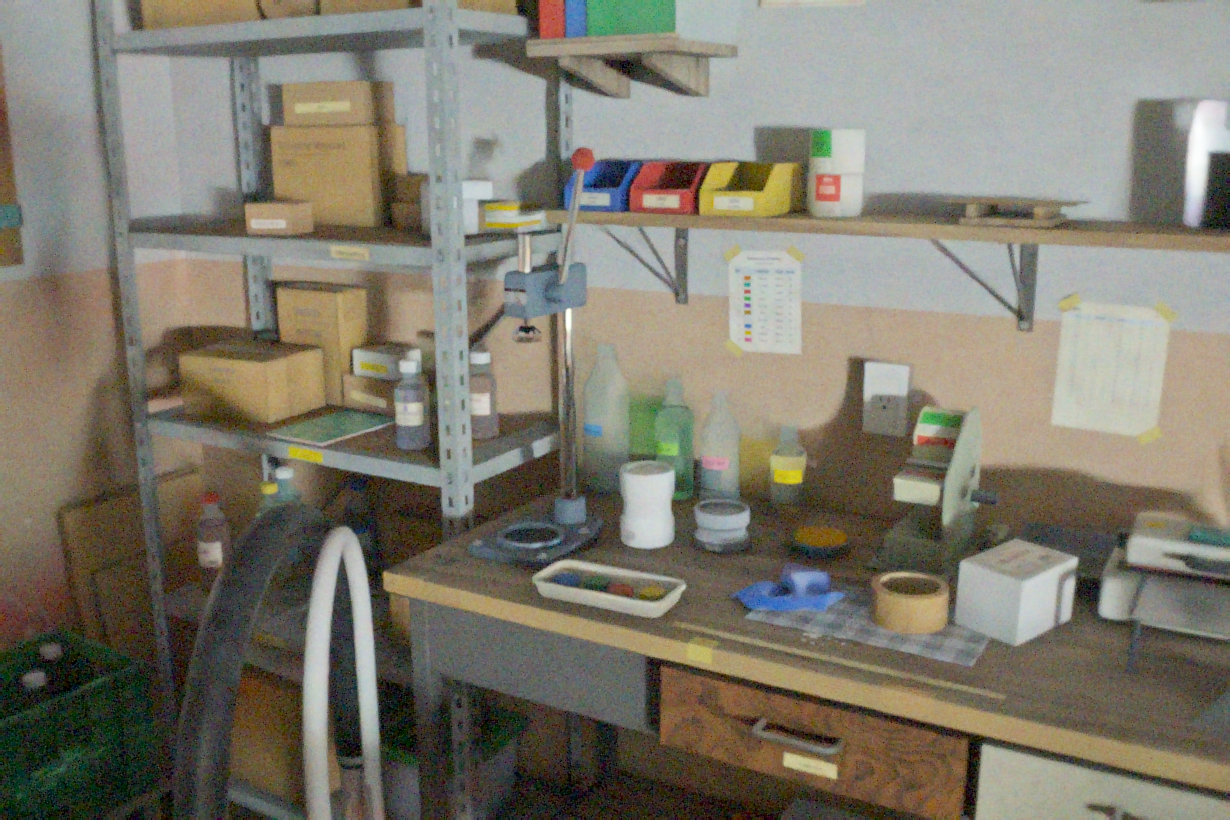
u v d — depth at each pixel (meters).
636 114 2.037
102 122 2.464
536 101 2.134
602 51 1.806
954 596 1.605
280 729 2.317
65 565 2.506
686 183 1.989
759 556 1.762
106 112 2.172
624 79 2.011
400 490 2.493
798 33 1.864
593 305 2.159
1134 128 1.646
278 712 2.309
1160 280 1.668
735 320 2.019
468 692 2.003
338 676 1.613
